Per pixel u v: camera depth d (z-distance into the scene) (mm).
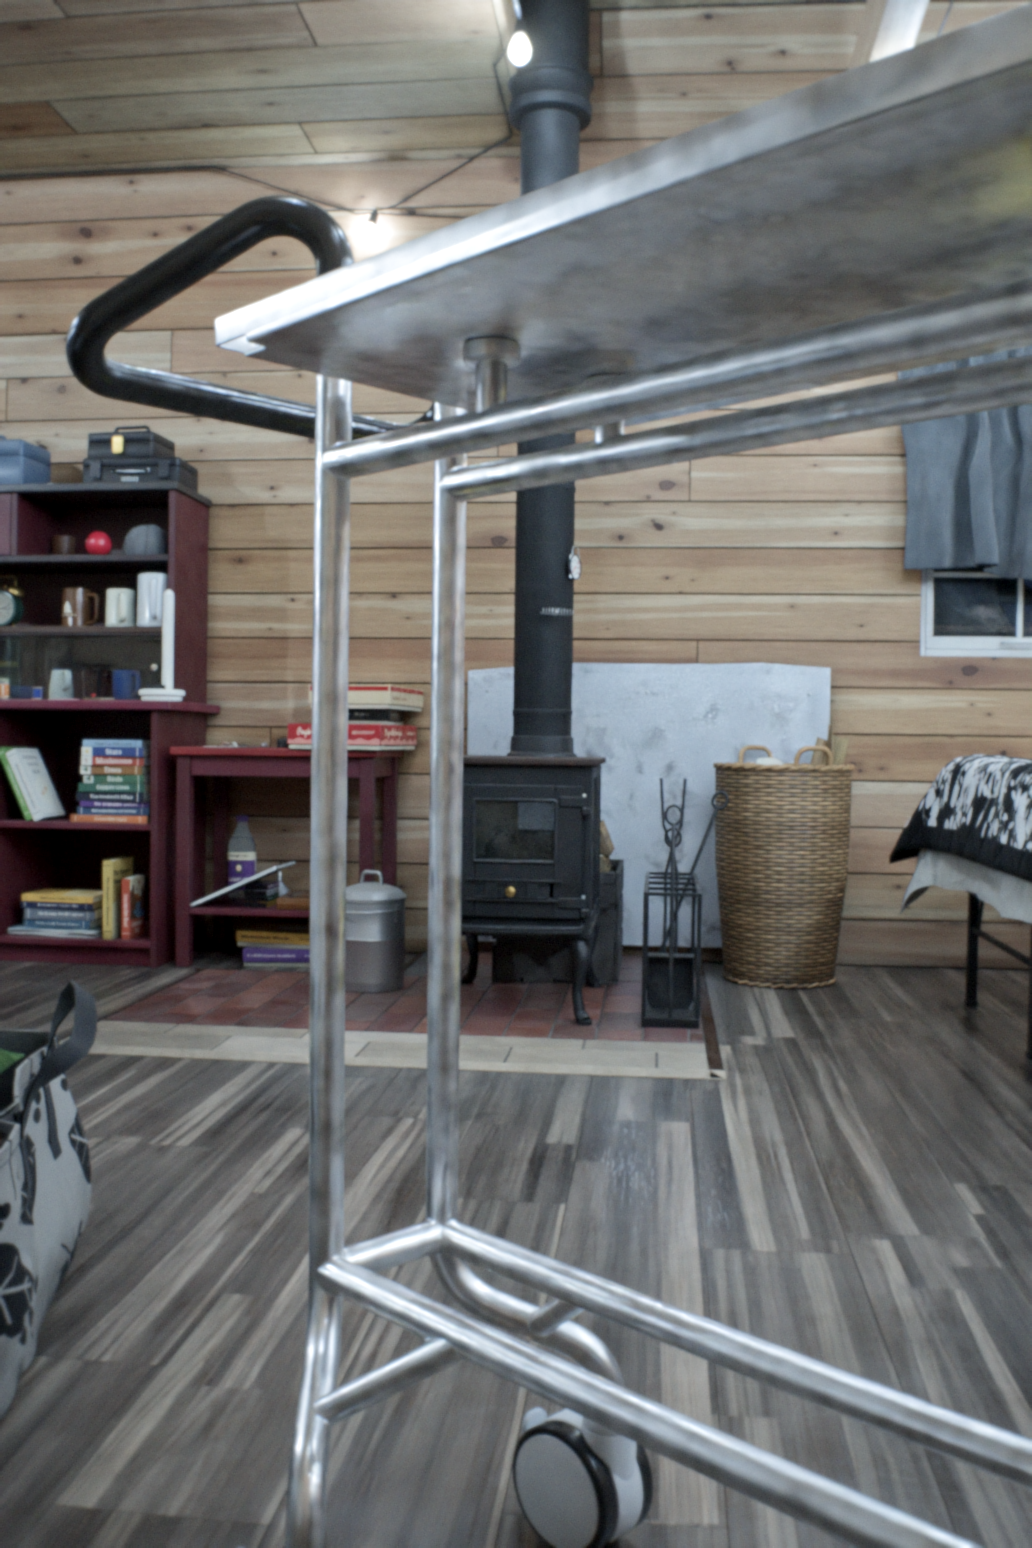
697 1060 2711
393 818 4053
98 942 3788
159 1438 1219
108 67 3290
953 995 3514
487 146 3749
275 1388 1324
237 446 4141
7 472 3967
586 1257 1685
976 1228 1794
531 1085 2543
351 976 3405
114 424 4181
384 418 4091
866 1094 2499
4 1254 1181
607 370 895
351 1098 2430
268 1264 1645
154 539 3904
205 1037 2855
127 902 3807
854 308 757
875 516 3945
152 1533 1067
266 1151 2105
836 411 778
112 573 4182
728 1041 2943
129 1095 2420
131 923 3820
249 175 3904
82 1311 1493
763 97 3669
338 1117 964
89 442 3966
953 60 496
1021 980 3751
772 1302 1550
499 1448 1216
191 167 3882
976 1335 1459
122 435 3941
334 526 949
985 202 602
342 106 3507
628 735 3996
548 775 3041
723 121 573
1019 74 484
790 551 3975
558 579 3349
